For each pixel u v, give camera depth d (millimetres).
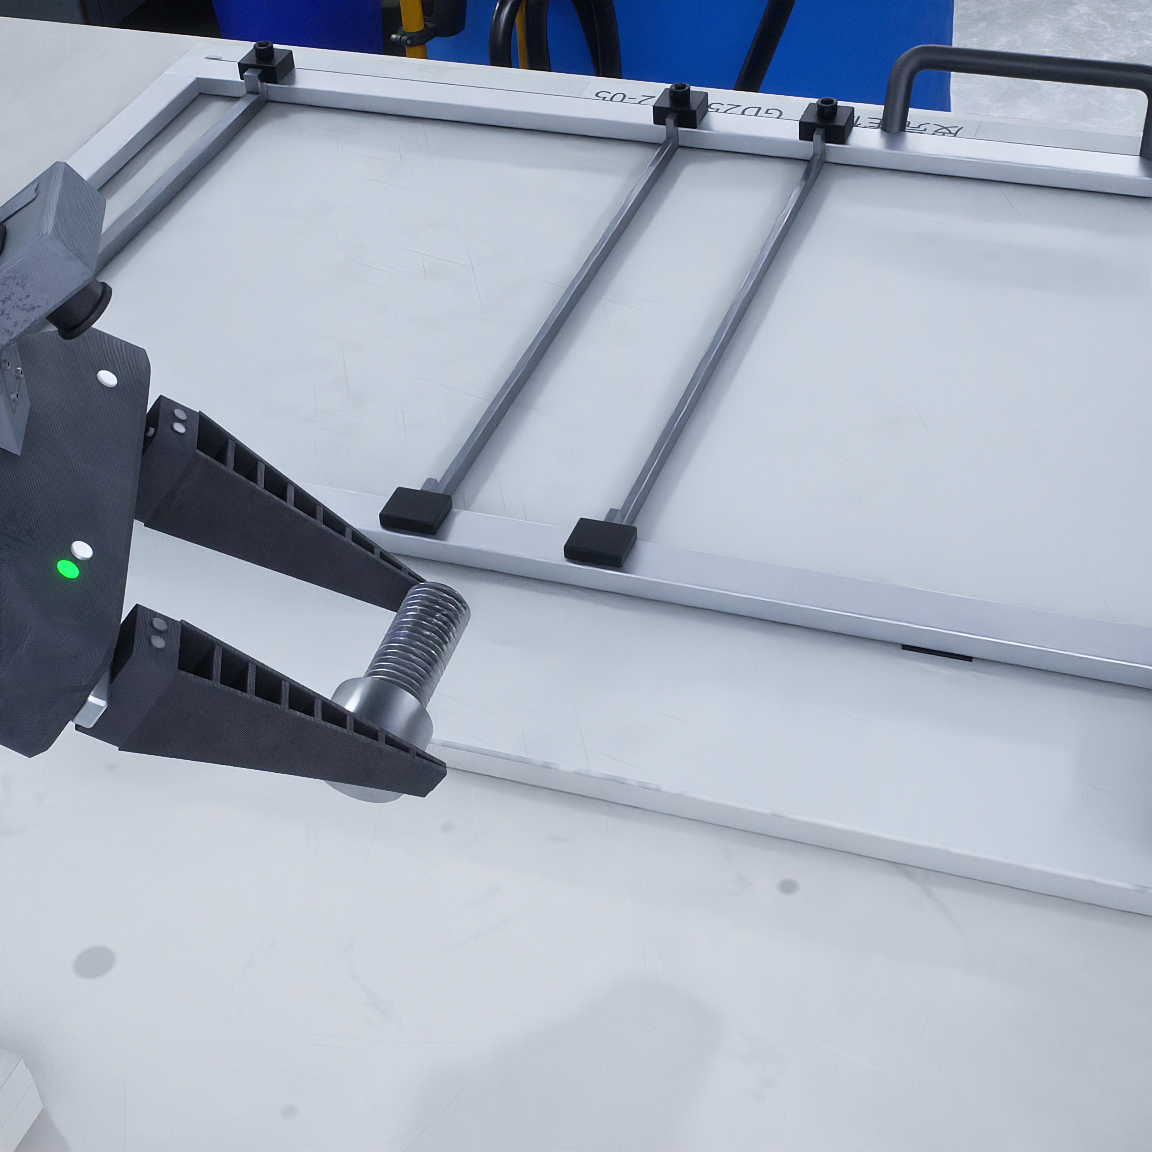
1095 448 778
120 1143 574
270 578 748
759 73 1460
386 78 1040
